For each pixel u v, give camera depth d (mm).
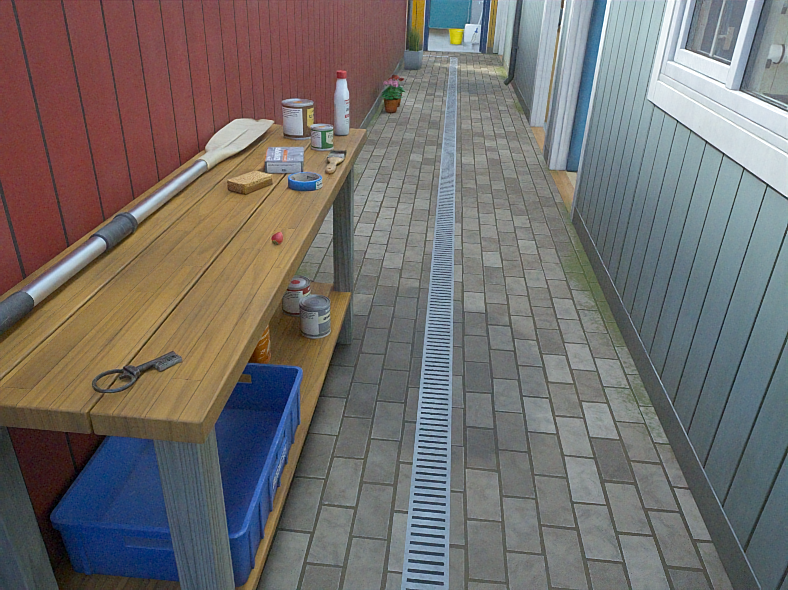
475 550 1722
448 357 2558
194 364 952
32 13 1162
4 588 1141
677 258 2196
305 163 1911
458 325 2795
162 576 1318
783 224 1532
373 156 5189
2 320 982
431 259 3410
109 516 1466
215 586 1082
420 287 3113
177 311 1092
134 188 1594
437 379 2421
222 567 1096
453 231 3769
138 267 1241
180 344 1000
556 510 1857
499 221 3950
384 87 7437
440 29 15563
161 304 1112
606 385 2424
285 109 2125
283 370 1756
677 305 2165
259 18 2515
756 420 1595
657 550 1741
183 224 1447
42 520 1305
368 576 1638
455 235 3728
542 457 2055
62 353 967
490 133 6025
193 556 1051
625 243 2820
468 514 1833
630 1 3021
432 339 2677
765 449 1541
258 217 1501
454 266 3341
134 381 895
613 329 2803
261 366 1756
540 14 6189
